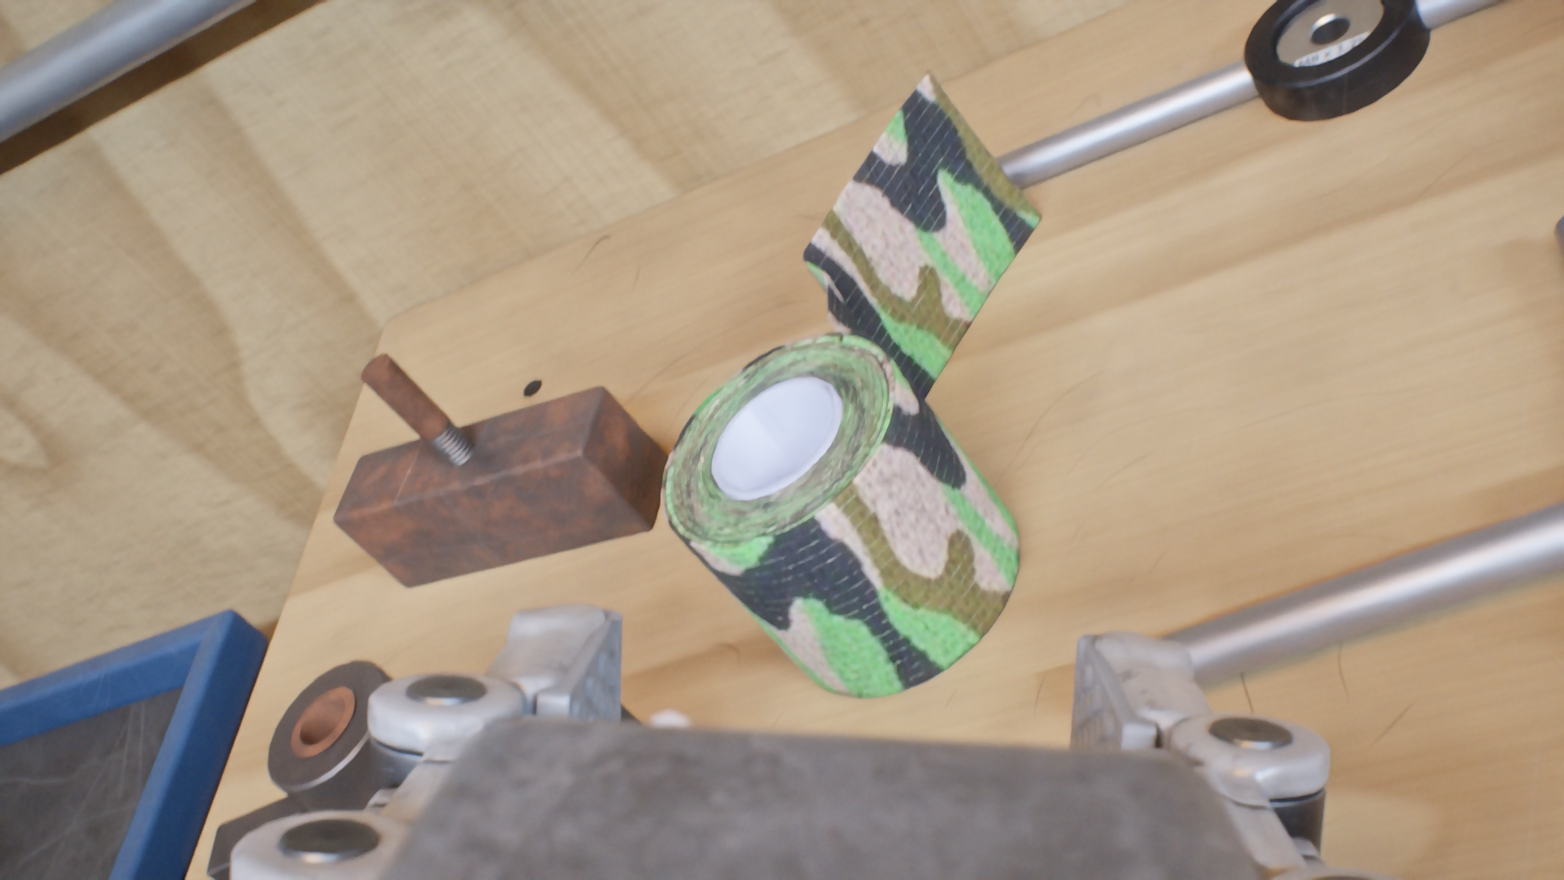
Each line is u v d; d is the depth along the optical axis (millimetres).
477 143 543
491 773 73
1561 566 300
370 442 550
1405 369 352
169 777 574
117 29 502
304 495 669
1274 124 418
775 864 65
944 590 358
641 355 500
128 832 565
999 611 368
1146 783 74
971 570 361
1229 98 424
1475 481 327
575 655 216
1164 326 396
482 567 474
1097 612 356
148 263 594
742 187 526
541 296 549
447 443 451
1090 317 411
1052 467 387
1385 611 309
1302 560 337
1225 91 424
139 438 657
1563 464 320
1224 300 391
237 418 643
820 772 74
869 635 358
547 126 536
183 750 582
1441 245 367
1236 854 68
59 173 571
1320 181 398
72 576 721
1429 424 341
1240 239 400
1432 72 400
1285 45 419
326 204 567
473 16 511
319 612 506
